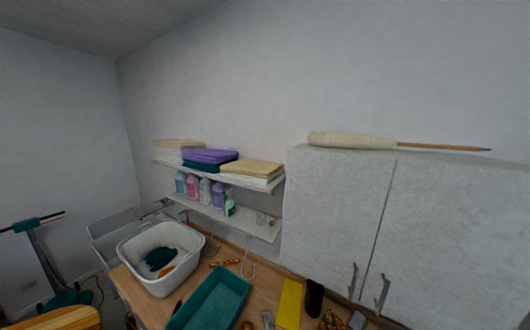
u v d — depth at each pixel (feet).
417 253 1.263
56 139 4.408
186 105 3.826
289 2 2.197
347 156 1.384
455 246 1.132
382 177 1.282
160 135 4.750
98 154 5.292
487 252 1.051
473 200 1.037
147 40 3.994
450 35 1.520
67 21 3.267
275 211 3.107
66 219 4.772
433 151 1.764
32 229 3.828
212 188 3.250
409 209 1.232
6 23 3.315
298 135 2.543
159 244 3.795
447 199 1.105
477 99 1.519
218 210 3.293
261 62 2.603
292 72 2.382
